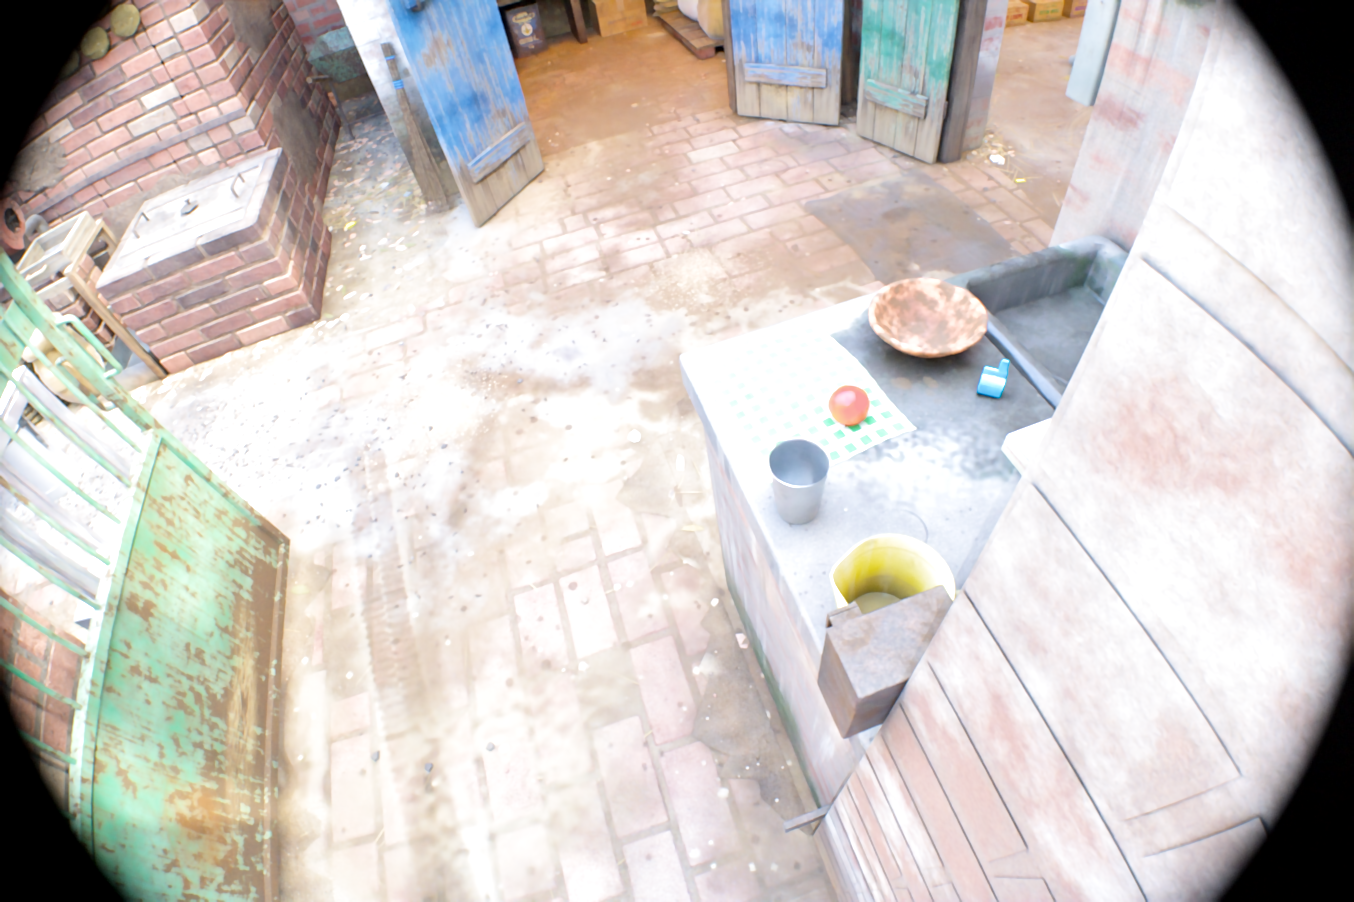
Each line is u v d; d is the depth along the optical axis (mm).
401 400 2203
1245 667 127
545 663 1531
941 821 385
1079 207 1107
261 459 2121
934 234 2377
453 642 1597
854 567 649
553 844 1278
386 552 1802
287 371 2412
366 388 2276
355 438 2117
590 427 1998
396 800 1366
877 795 542
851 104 3165
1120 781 186
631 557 1687
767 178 2799
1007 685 248
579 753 1387
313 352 2463
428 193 2932
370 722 1492
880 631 404
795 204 2637
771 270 2373
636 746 1383
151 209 2496
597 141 3265
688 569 1638
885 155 2809
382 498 1933
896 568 662
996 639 250
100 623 1015
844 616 460
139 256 2216
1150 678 162
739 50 2938
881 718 455
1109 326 143
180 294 2305
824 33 2692
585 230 2730
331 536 1866
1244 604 124
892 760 460
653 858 1235
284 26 3356
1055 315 1063
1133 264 130
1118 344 142
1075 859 226
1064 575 191
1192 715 148
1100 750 194
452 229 2901
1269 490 111
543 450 1965
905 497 780
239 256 2286
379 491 1955
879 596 701
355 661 1604
